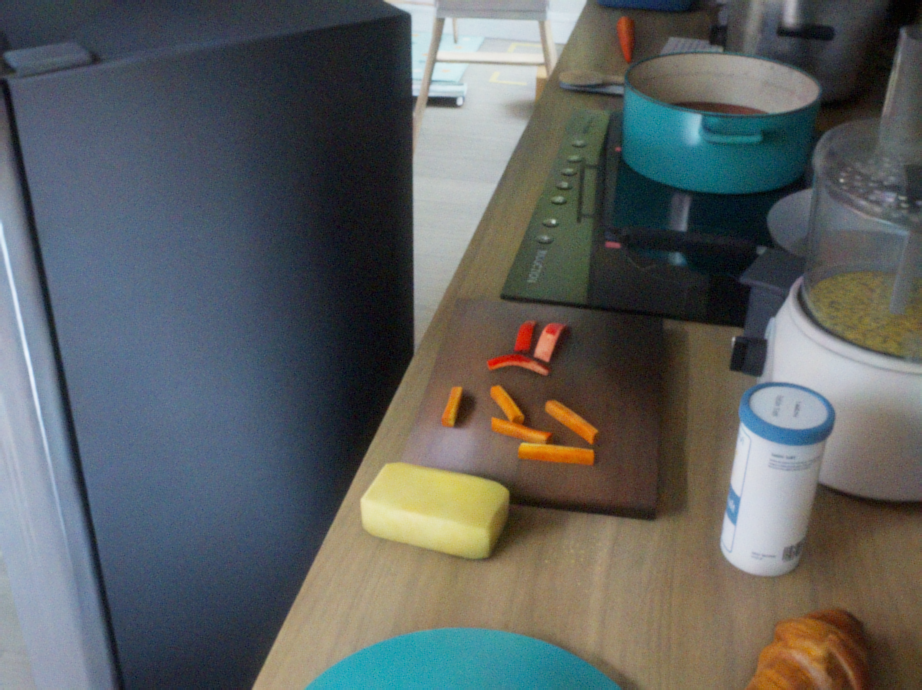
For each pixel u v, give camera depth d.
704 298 1.229
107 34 1.182
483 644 0.798
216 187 1.224
